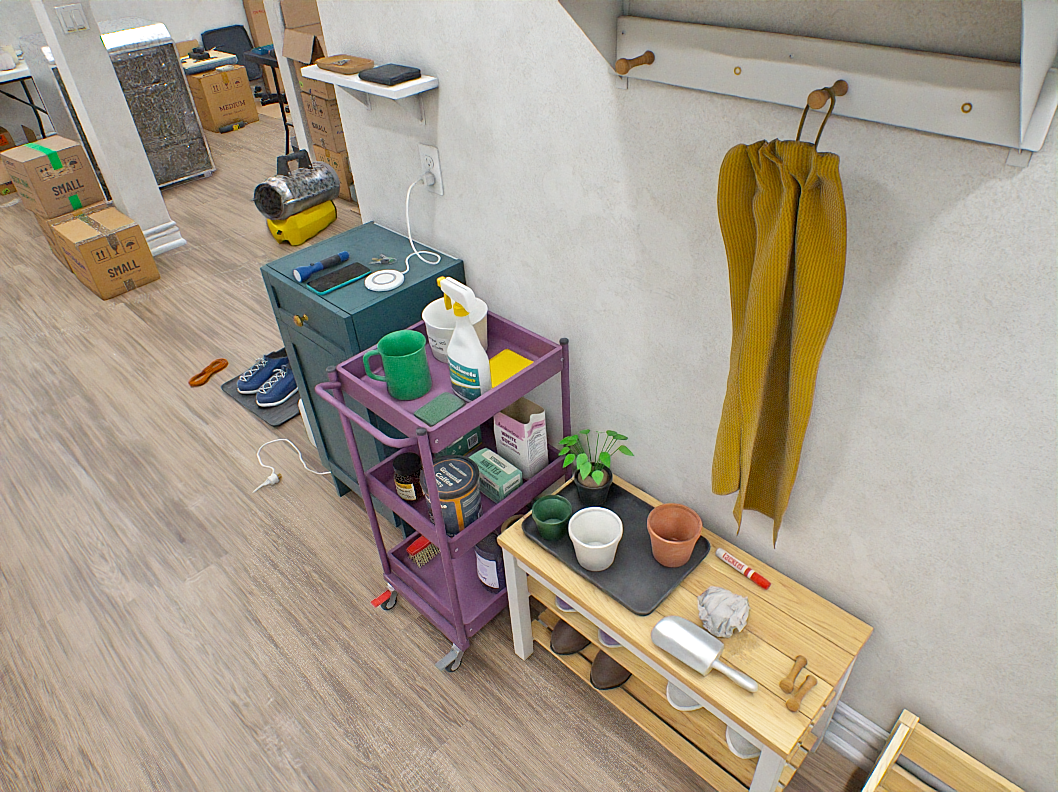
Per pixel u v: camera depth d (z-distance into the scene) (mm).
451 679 1826
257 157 5193
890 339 1092
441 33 1476
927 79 874
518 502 1698
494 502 1739
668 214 1282
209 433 2676
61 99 4132
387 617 1986
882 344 1105
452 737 1705
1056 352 931
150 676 1875
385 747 1693
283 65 4169
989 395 1022
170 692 1835
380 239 1937
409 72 1535
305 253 1895
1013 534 1096
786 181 965
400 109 1700
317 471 2477
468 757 1664
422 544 1963
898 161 961
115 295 3587
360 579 2096
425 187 1769
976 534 1142
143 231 3881
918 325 1049
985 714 1301
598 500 1638
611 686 1689
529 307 1708
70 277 3800
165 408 2816
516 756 1660
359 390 1520
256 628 1979
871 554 1318
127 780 1658
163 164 4681
